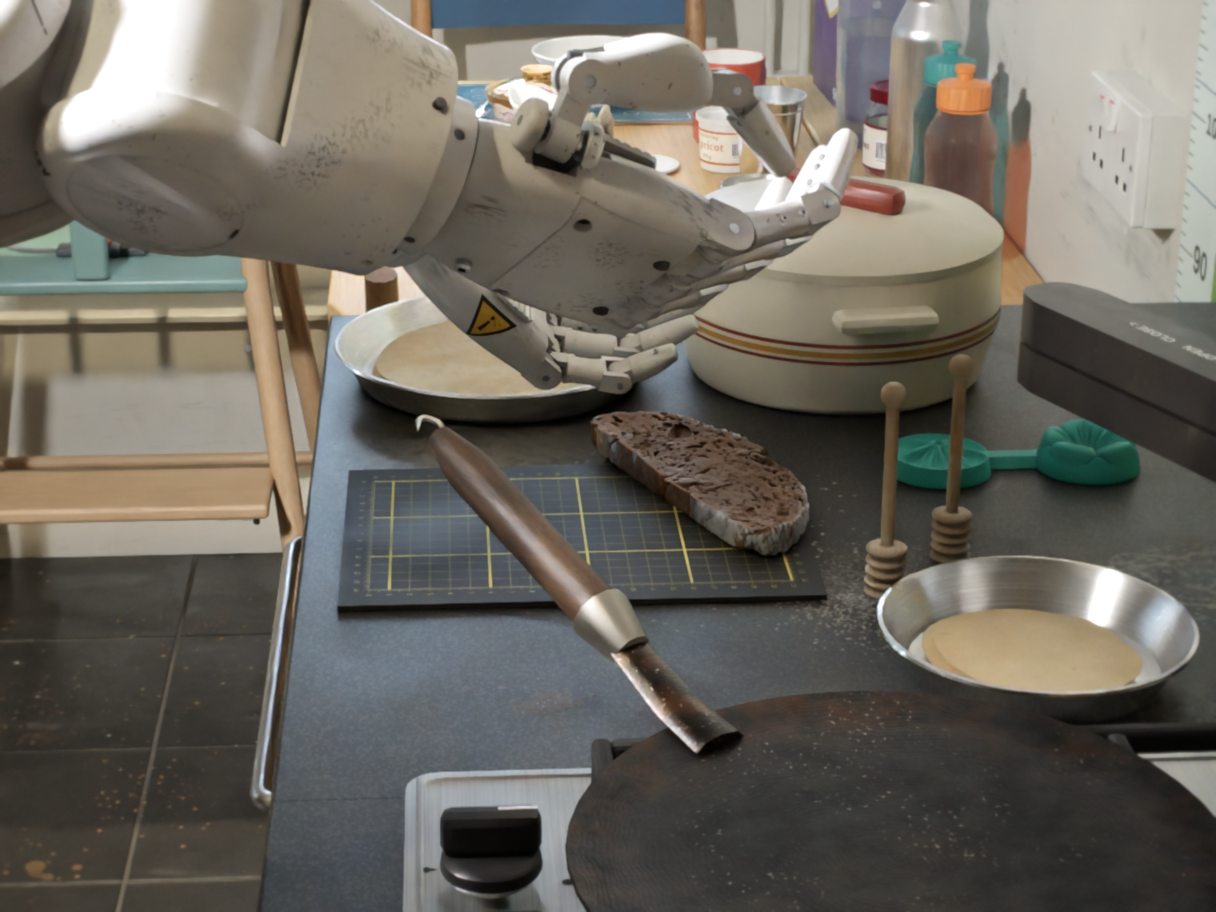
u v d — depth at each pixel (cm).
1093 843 88.9
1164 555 125.8
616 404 145.9
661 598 119.8
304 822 100.3
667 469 131.9
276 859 97.6
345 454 138.2
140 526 345.6
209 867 269.6
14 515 273.8
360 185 75.7
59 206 76.1
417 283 117.9
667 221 80.1
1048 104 220.5
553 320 123.5
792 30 336.8
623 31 335.3
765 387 144.0
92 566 343.9
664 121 275.4
